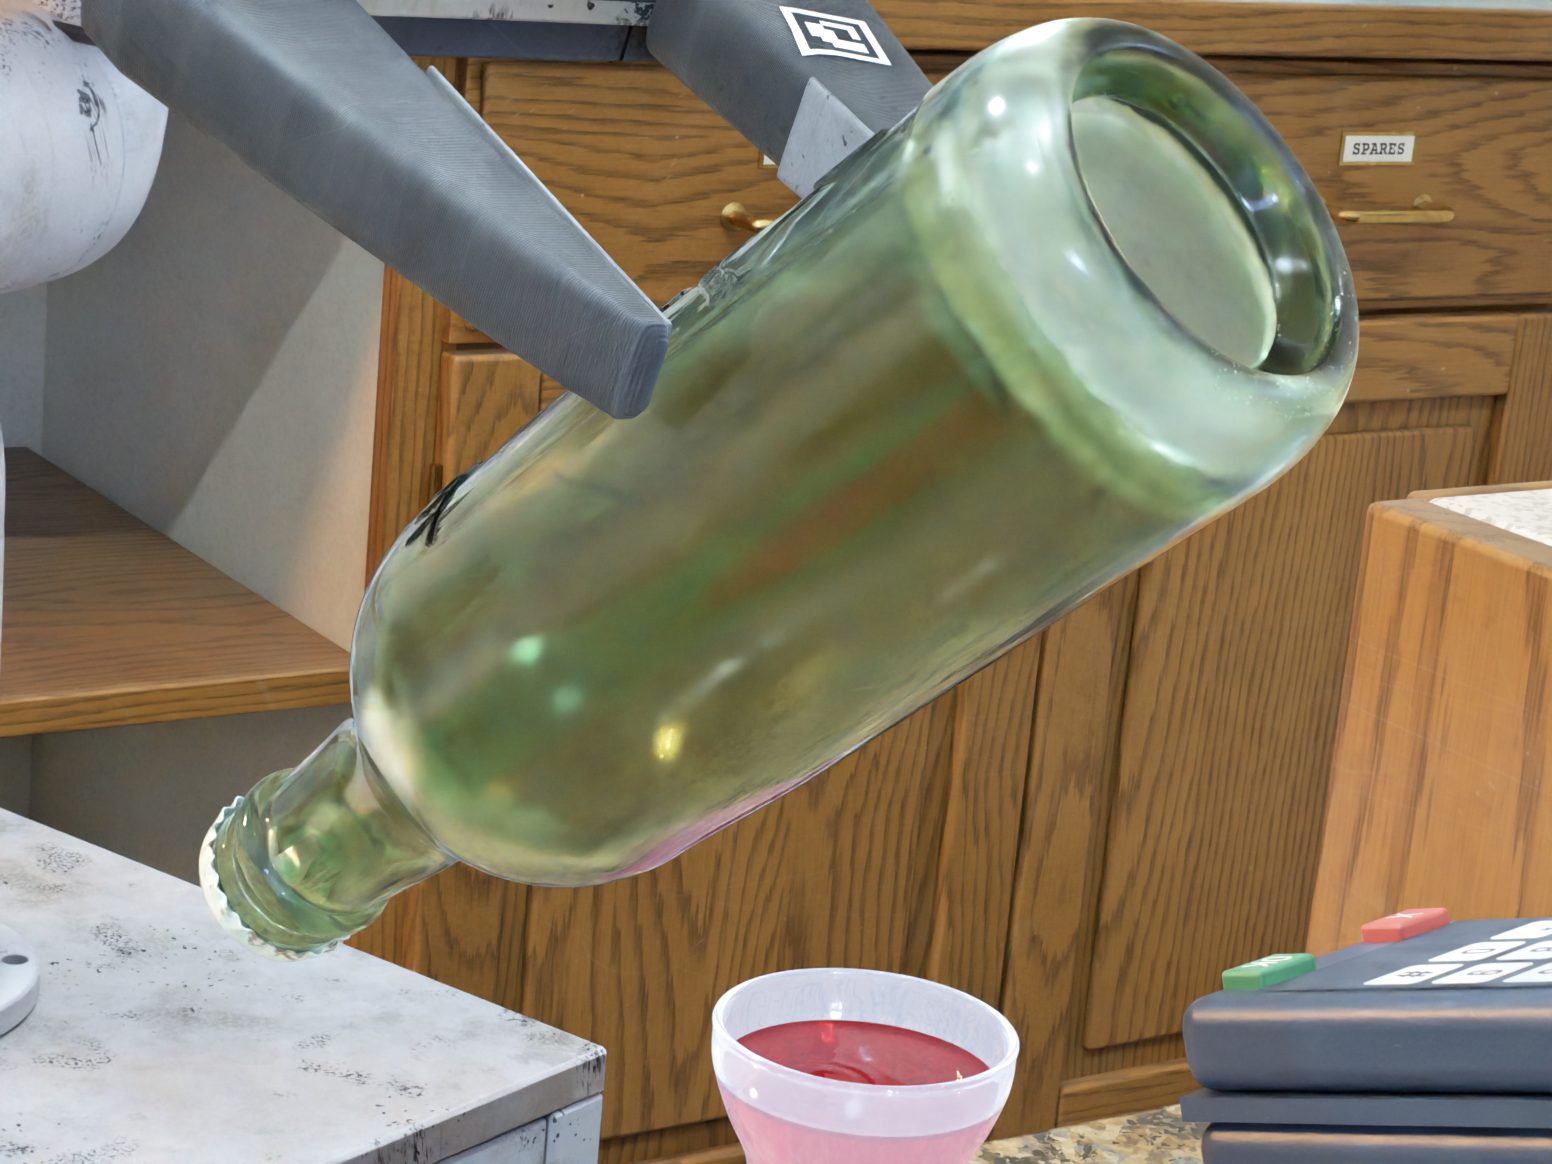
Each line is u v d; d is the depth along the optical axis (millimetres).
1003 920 2298
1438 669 834
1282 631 2372
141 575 2142
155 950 1161
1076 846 2316
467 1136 1067
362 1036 1107
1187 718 2345
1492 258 2381
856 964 2243
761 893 2183
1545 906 810
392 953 2062
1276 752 2401
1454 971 612
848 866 2216
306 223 2059
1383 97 2285
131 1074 1063
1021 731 2260
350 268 2015
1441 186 2336
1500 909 822
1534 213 2392
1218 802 2383
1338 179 2283
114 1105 1040
